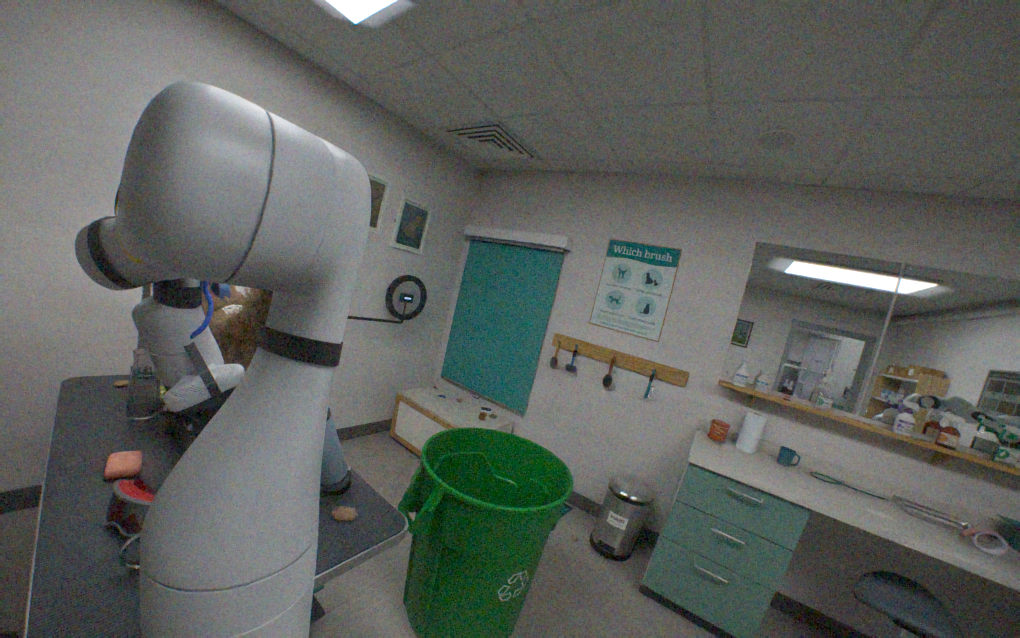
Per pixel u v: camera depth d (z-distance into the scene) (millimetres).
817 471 1639
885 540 1424
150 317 323
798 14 832
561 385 2551
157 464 704
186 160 105
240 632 144
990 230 1297
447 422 2419
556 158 2390
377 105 2080
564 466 1414
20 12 889
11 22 881
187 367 364
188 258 123
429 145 2514
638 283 2258
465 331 3056
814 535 1633
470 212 3091
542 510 1072
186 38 1252
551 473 1487
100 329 1277
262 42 1478
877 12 751
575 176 2548
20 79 932
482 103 1830
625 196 2330
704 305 2030
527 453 1597
